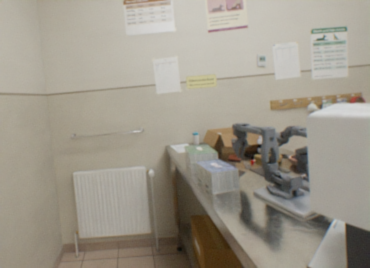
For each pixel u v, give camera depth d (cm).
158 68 159.7
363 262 30.5
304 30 156.4
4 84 107.7
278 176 74.1
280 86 158.5
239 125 89.5
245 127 86.3
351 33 155.8
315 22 156.0
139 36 159.0
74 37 159.9
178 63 159.3
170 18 157.8
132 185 157.1
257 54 157.8
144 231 158.7
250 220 61.7
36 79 146.4
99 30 159.3
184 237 141.6
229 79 159.0
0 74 105.0
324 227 56.0
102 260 155.8
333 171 32.6
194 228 124.6
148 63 159.7
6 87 109.2
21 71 126.4
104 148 163.3
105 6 158.4
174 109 160.9
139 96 160.9
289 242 51.9
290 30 156.6
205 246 106.7
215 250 104.2
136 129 162.1
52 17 159.6
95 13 158.8
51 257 144.5
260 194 73.7
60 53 160.7
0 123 101.3
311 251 48.5
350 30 155.7
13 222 104.6
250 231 57.1
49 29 160.0
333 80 157.6
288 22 156.3
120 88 161.0
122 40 159.3
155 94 160.6
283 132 89.4
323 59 157.0
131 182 157.9
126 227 159.2
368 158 29.2
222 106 160.1
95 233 159.4
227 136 126.6
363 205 30.1
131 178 157.3
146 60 159.7
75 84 161.6
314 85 158.0
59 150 164.1
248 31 157.2
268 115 159.7
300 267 44.6
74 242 167.2
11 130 110.1
